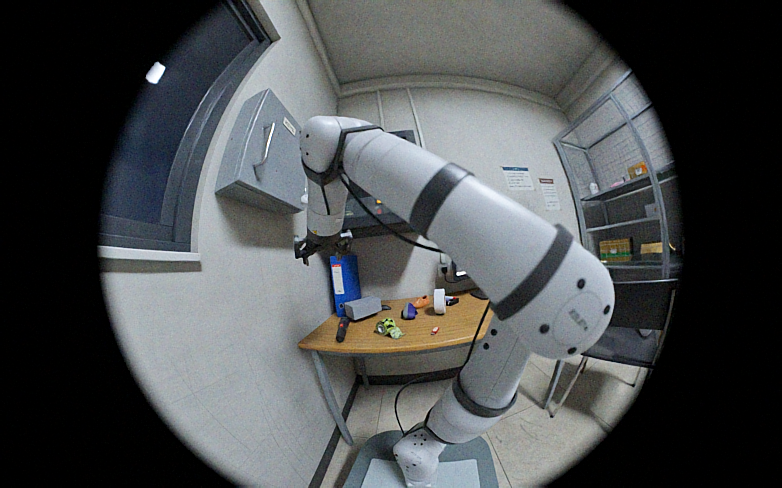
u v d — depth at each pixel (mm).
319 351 499
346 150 154
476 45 790
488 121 1136
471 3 358
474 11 430
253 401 216
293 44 420
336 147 180
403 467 140
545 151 1071
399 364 997
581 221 920
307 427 337
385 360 1007
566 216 1000
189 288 176
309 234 308
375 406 753
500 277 89
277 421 243
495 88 1135
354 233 873
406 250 1077
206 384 125
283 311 485
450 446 268
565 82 783
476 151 1113
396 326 615
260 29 209
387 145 135
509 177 1074
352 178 169
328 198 243
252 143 281
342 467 275
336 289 780
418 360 991
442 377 959
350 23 610
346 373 844
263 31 231
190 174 204
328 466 267
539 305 73
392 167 130
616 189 525
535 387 554
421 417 625
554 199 1025
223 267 281
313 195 240
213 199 259
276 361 371
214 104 217
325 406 509
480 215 96
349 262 911
